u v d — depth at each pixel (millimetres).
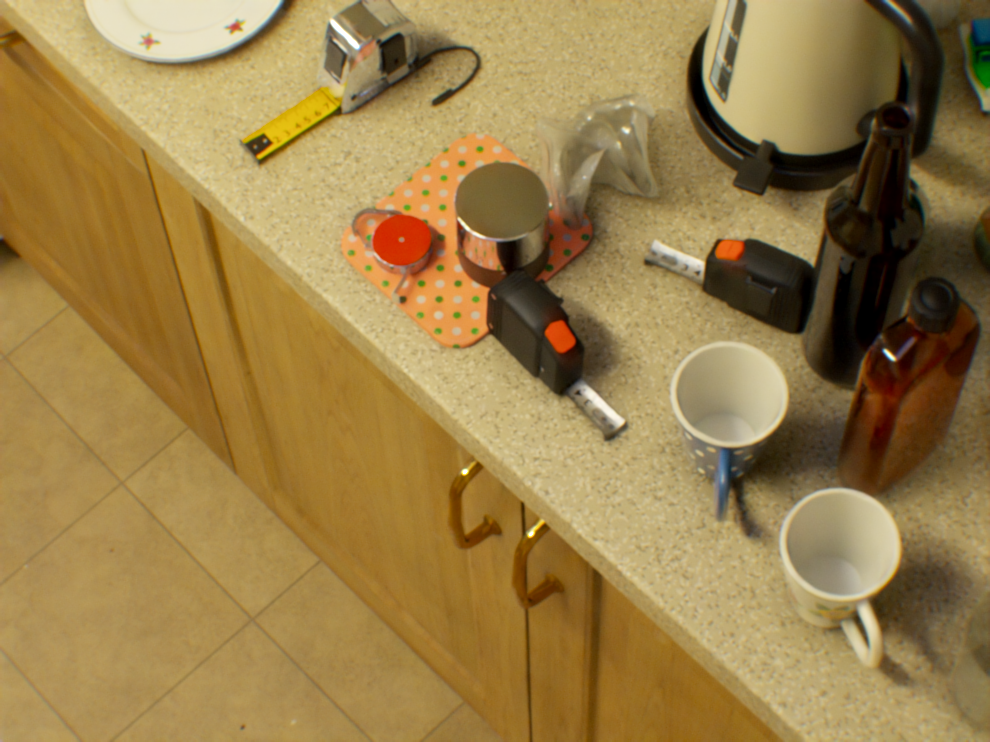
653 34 1658
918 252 1501
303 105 1626
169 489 2485
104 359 2582
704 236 1556
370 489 1917
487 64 1647
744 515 1436
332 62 1599
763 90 1512
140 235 1974
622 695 1726
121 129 1796
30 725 2331
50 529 2462
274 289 1748
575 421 1479
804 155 1552
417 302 1529
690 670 1549
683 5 1673
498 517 1667
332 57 1593
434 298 1530
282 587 2414
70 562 2438
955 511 1430
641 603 1428
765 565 1415
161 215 1876
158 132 1625
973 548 1415
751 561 1417
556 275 1543
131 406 2546
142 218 1929
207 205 1620
